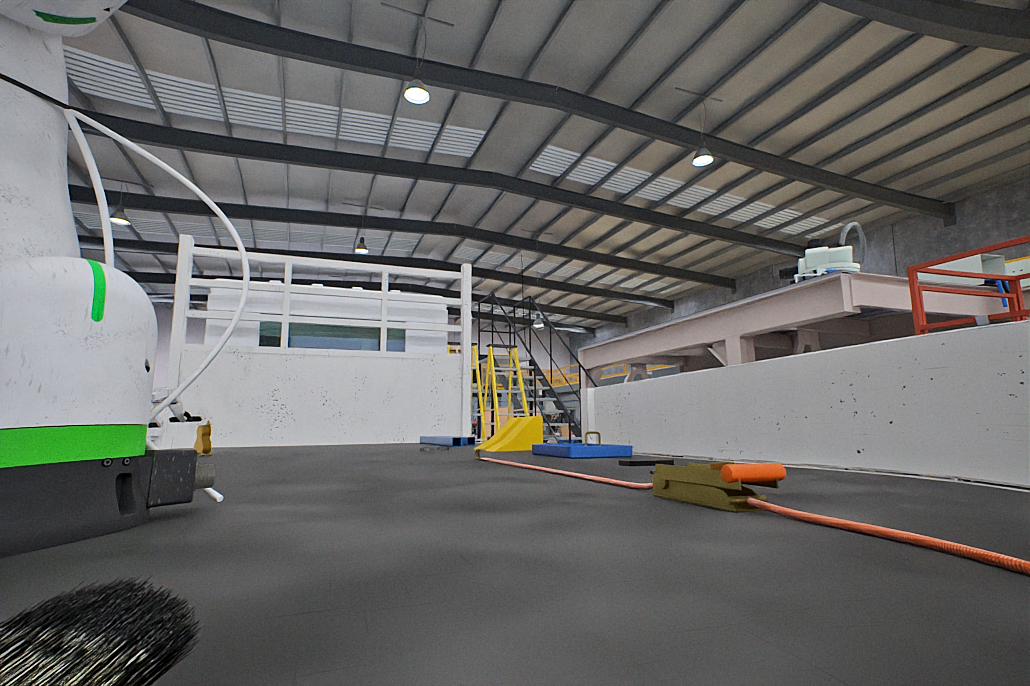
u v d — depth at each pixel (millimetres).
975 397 914
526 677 189
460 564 347
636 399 1862
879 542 416
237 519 546
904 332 6621
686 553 374
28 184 653
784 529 462
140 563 377
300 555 380
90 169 684
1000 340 891
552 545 401
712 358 9571
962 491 787
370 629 236
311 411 3823
